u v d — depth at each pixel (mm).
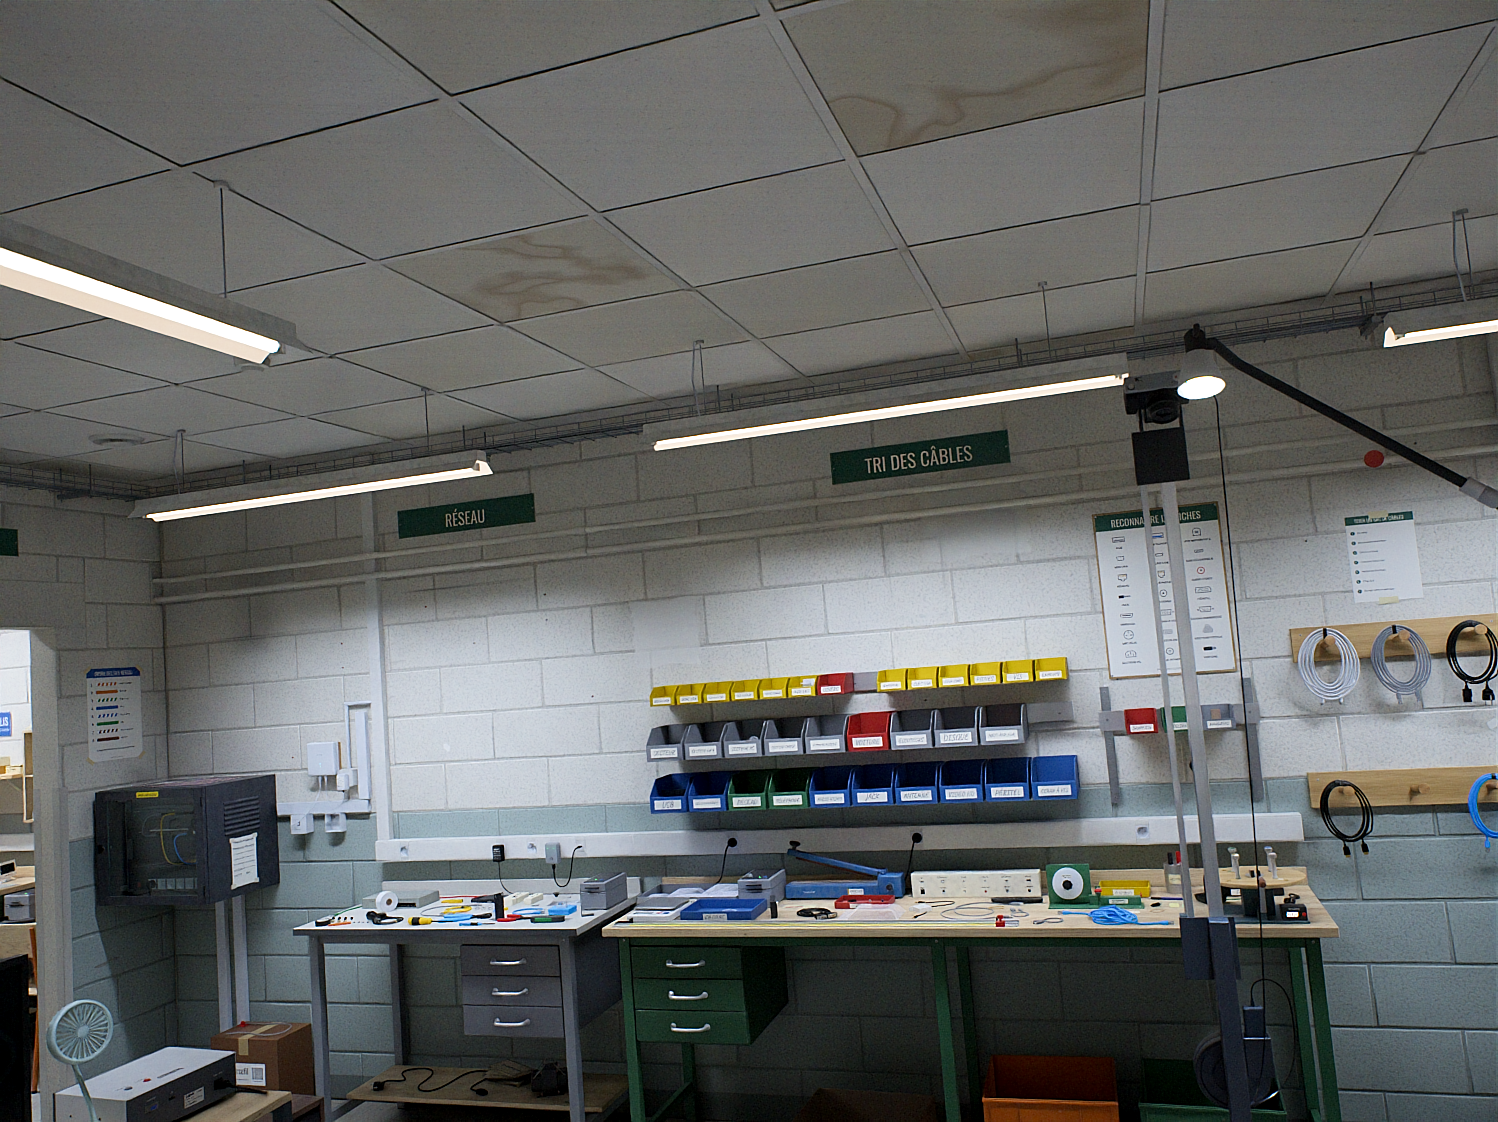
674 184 2563
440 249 2832
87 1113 2323
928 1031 4310
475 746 4994
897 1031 4347
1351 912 3888
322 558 5306
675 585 4740
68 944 4911
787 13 1908
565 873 4822
